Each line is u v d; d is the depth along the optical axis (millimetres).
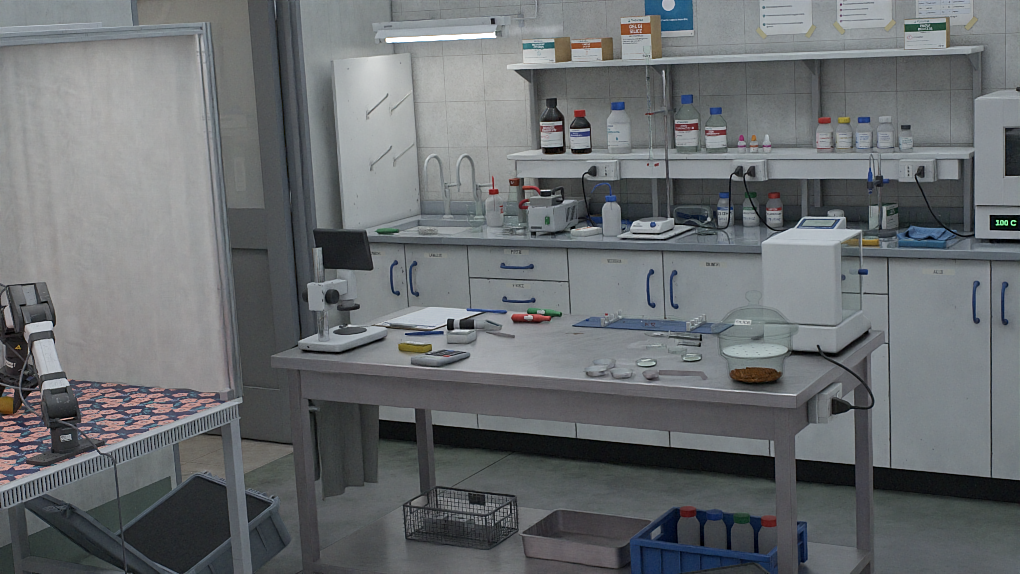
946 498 5509
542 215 6142
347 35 6635
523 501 5741
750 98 6184
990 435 5352
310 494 4523
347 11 6629
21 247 4587
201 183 4202
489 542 4565
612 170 6206
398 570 4441
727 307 5743
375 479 4986
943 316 5357
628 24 6197
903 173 5641
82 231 4449
